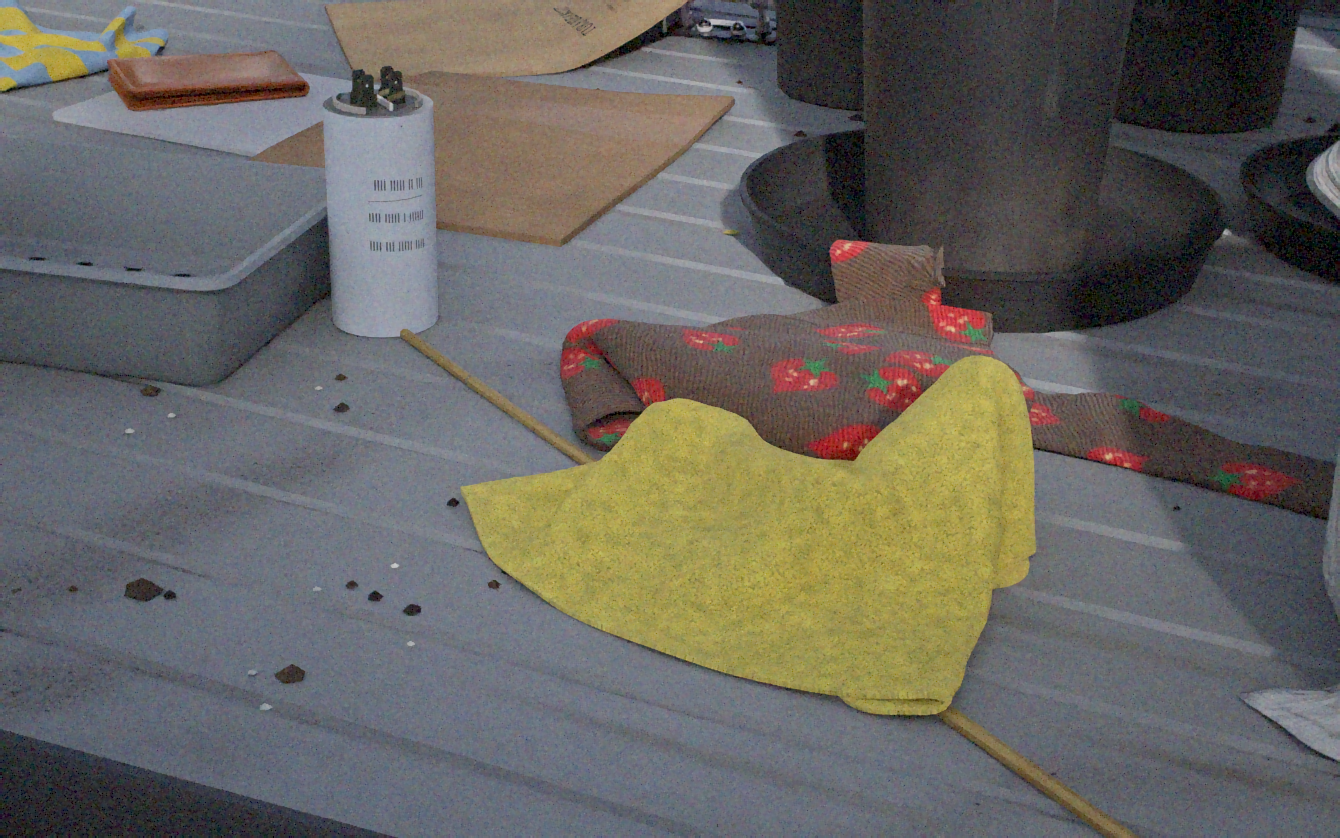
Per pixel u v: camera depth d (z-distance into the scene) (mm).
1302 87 1444
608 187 1195
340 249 981
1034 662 732
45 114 1321
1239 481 860
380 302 984
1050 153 1035
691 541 775
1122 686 719
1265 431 922
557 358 974
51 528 814
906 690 695
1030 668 728
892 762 676
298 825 543
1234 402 944
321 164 1214
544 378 953
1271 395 952
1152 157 1166
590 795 653
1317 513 839
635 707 700
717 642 736
